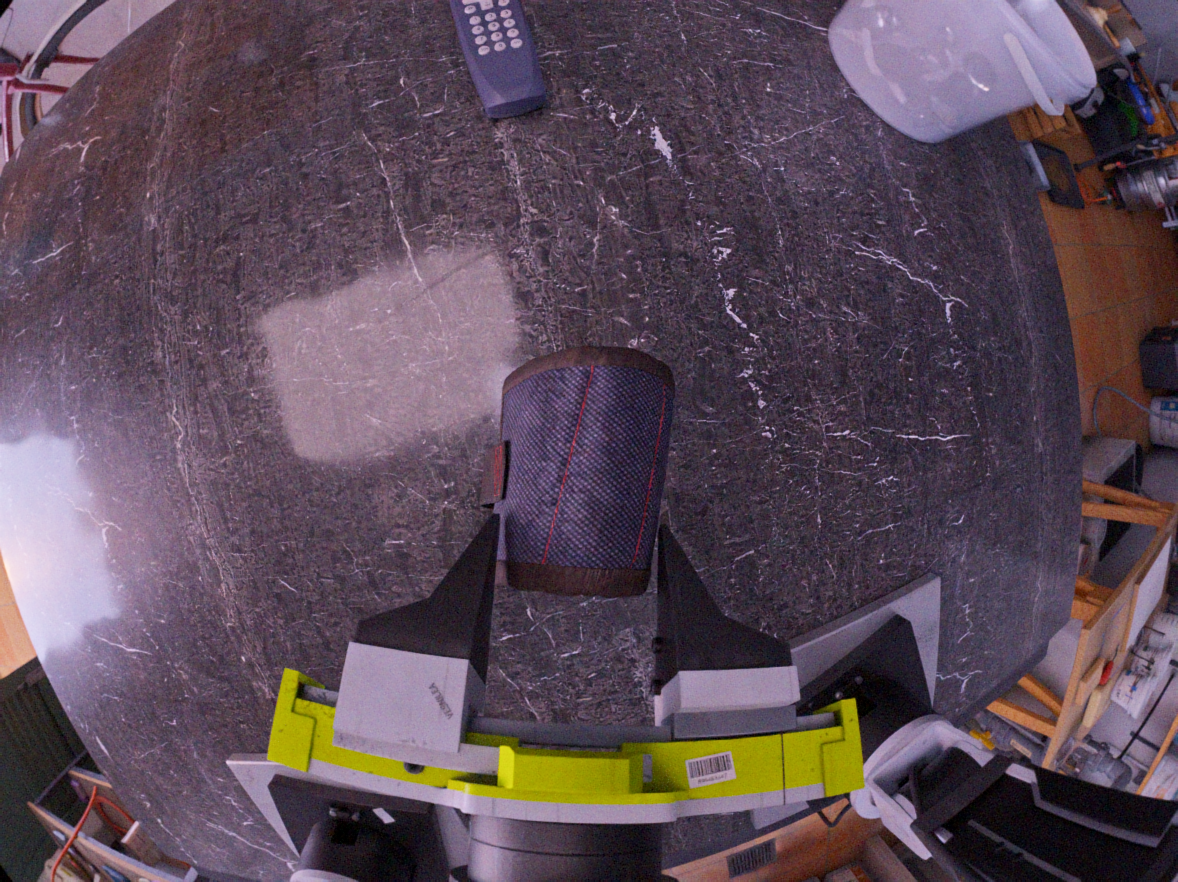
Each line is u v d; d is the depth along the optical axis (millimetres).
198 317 260
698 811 111
